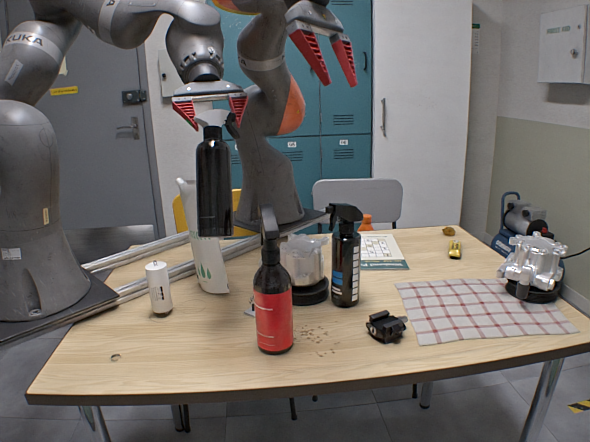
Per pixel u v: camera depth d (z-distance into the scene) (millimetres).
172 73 2469
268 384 633
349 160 2308
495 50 2644
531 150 2431
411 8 2083
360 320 804
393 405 1502
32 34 770
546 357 661
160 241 1204
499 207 2854
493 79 2707
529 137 2439
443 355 677
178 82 2489
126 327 804
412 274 991
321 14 555
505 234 2340
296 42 512
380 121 2267
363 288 935
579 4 1836
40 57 777
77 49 2445
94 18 828
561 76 1912
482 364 649
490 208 2979
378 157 2331
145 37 892
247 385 632
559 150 2165
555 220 2244
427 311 819
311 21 533
